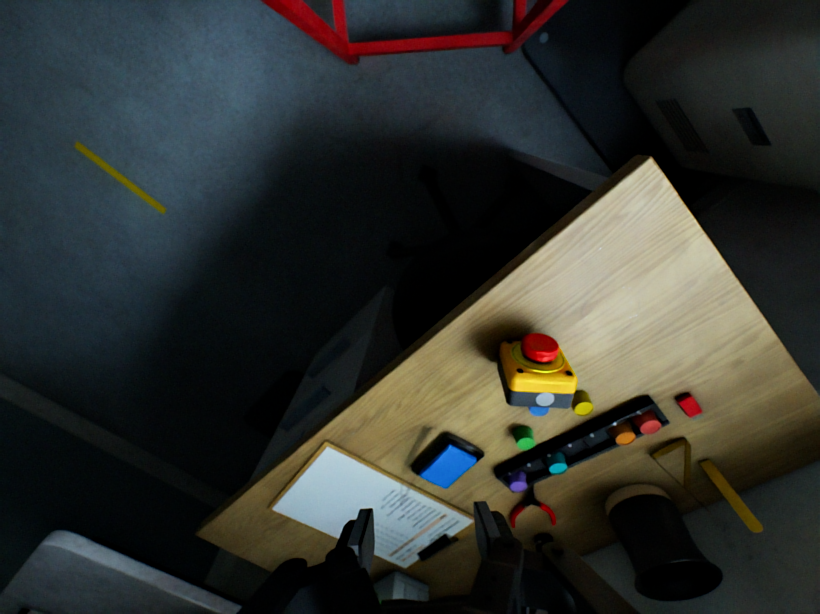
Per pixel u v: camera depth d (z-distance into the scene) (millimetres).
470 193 1060
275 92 963
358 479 564
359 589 114
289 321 1315
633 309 400
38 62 961
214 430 1622
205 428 1619
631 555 491
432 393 476
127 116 1013
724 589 493
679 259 369
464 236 566
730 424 472
